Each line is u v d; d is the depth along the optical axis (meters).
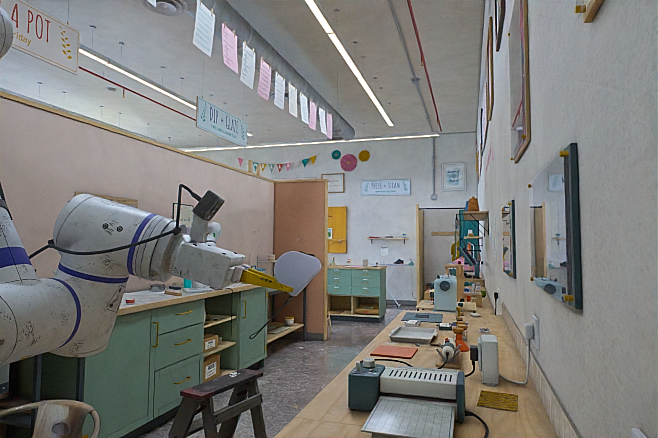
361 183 10.164
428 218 9.694
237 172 5.414
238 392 2.466
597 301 0.668
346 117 8.536
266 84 3.934
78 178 3.206
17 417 2.326
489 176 4.063
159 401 3.137
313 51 5.614
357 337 6.300
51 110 2.992
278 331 5.490
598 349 0.667
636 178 0.505
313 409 1.106
